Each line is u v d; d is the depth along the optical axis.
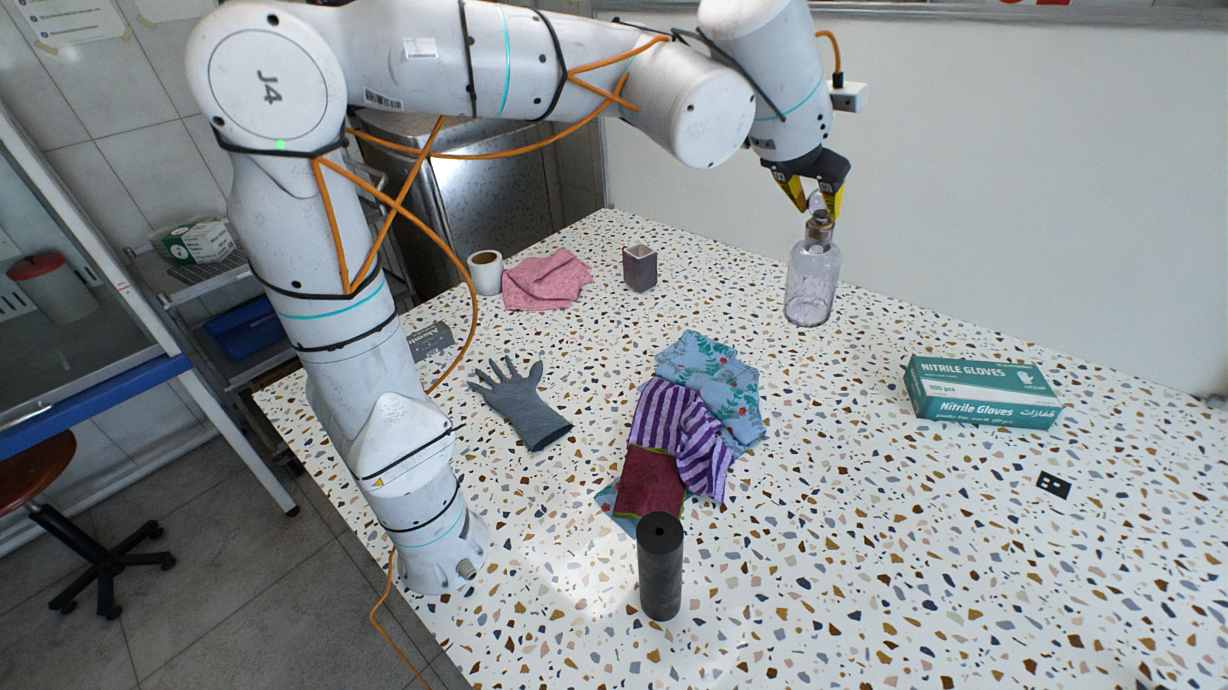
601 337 1.330
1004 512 0.871
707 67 0.493
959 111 1.068
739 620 0.770
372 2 0.437
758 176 1.462
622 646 0.754
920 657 0.713
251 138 0.365
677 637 0.758
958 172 1.124
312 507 1.891
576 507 0.943
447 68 0.460
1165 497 0.868
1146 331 1.035
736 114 0.516
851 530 0.867
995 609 0.753
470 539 0.851
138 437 1.999
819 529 0.873
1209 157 0.861
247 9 0.333
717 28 0.481
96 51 1.534
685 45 0.547
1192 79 0.832
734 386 1.138
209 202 1.884
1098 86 0.910
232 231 1.820
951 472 0.940
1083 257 1.047
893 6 1.039
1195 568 0.775
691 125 0.501
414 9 0.439
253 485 1.991
